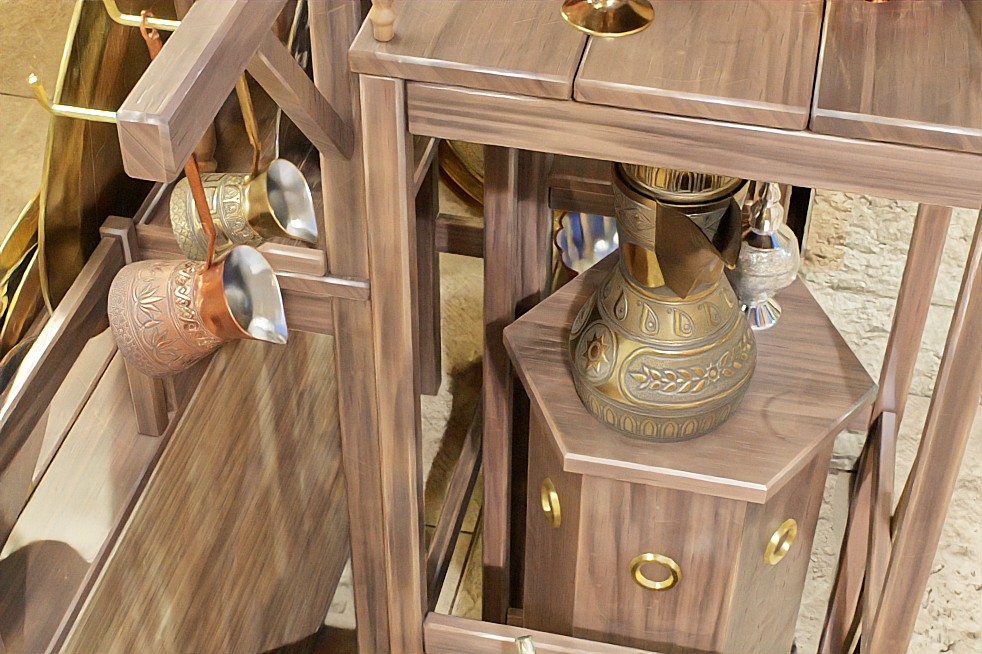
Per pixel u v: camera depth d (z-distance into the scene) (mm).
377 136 1117
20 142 3190
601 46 1076
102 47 1221
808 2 1122
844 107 1024
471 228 2414
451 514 1995
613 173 1265
